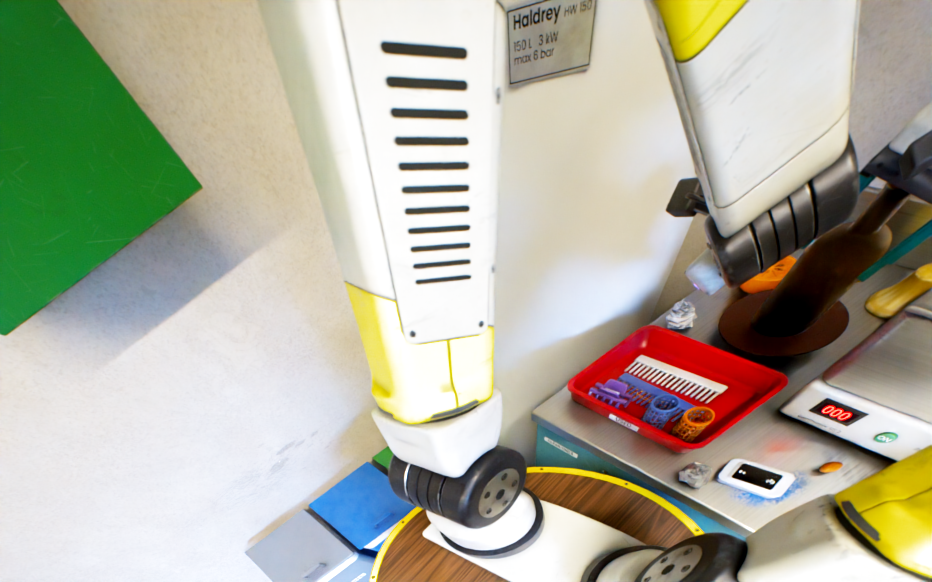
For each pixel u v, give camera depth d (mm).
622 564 375
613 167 385
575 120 344
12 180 326
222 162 470
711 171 198
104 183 357
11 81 290
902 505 167
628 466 536
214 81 416
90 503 740
